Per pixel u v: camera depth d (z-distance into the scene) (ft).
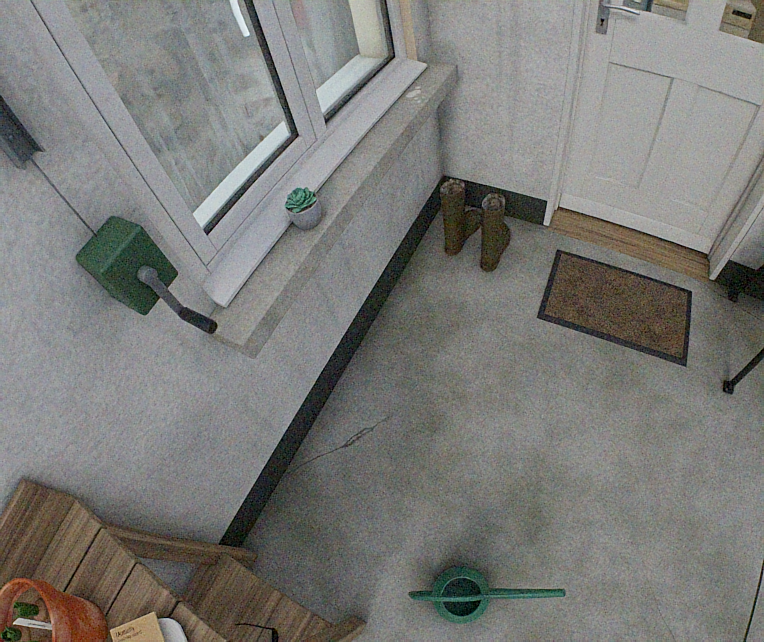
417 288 6.091
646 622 3.327
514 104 4.892
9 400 1.777
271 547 4.477
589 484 4.267
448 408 5.069
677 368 4.746
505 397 5.013
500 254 6.041
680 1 5.511
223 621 3.343
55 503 2.076
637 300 5.336
